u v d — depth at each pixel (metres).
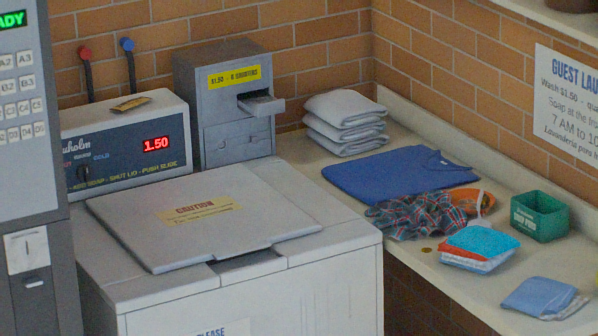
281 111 3.723
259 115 3.696
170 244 3.384
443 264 3.321
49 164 2.859
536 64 3.453
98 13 3.741
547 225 3.373
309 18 4.042
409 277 4.296
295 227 3.438
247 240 3.386
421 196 3.577
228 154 3.821
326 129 3.924
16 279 2.922
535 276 3.199
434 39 3.857
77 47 3.749
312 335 3.460
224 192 3.636
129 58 3.788
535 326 3.044
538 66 3.448
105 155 3.653
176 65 3.788
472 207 3.573
